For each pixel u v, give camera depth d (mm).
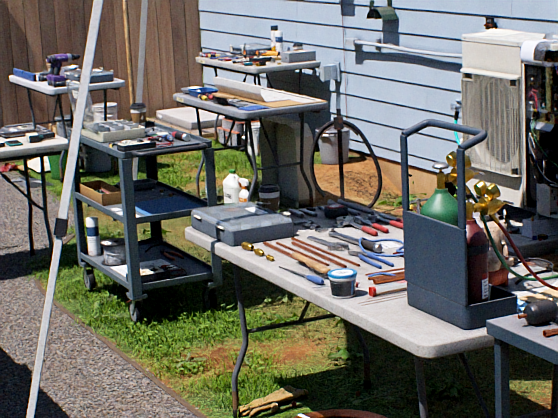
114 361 6210
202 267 6954
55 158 10532
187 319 6719
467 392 5542
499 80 7871
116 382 5918
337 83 10996
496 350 3840
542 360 5907
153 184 7324
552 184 7651
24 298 7325
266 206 5493
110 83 10334
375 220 5346
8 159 7578
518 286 4370
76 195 7211
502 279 4321
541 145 7871
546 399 5453
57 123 12177
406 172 4124
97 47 12984
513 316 3859
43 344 4802
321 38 11130
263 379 5787
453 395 5555
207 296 6845
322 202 9304
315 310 6765
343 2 10701
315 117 11441
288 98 8896
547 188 7677
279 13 11762
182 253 7227
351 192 10071
